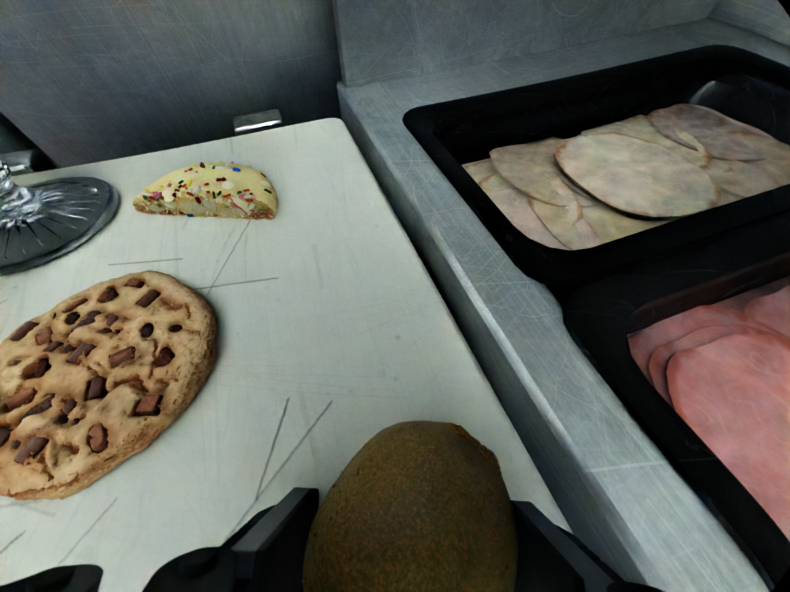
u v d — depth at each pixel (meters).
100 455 0.098
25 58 0.229
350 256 0.159
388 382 0.121
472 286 0.129
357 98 0.235
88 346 0.117
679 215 0.194
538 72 0.255
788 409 0.127
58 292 0.150
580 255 0.134
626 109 0.269
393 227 0.171
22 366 0.113
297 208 0.182
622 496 0.086
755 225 0.213
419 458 0.069
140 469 0.105
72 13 0.219
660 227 0.144
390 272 0.152
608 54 0.272
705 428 0.123
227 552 0.052
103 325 0.123
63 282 0.154
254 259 0.160
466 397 0.117
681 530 0.082
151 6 0.229
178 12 0.235
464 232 0.147
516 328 0.117
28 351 0.118
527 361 0.109
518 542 0.073
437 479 0.065
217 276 0.154
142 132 0.287
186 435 0.111
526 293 0.126
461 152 0.243
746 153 0.238
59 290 0.151
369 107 0.225
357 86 0.247
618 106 0.263
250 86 0.287
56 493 0.096
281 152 0.219
